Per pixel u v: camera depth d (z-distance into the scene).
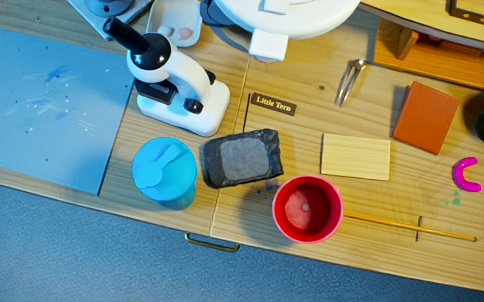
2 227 1.850
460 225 0.953
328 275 1.810
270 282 1.805
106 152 0.986
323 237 0.856
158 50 0.831
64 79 1.024
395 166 0.982
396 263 0.936
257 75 1.028
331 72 1.030
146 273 1.812
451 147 0.991
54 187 0.972
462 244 0.944
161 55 0.832
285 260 1.824
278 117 1.006
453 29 0.873
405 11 0.879
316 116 1.007
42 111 1.007
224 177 0.958
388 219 0.957
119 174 0.979
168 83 0.912
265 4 0.560
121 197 0.968
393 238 0.948
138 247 1.835
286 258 1.826
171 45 0.846
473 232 0.949
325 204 0.947
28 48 1.042
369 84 1.024
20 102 1.012
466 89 1.022
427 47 1.012
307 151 0.990
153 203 0.965
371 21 1.059
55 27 1.057
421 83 0.962
